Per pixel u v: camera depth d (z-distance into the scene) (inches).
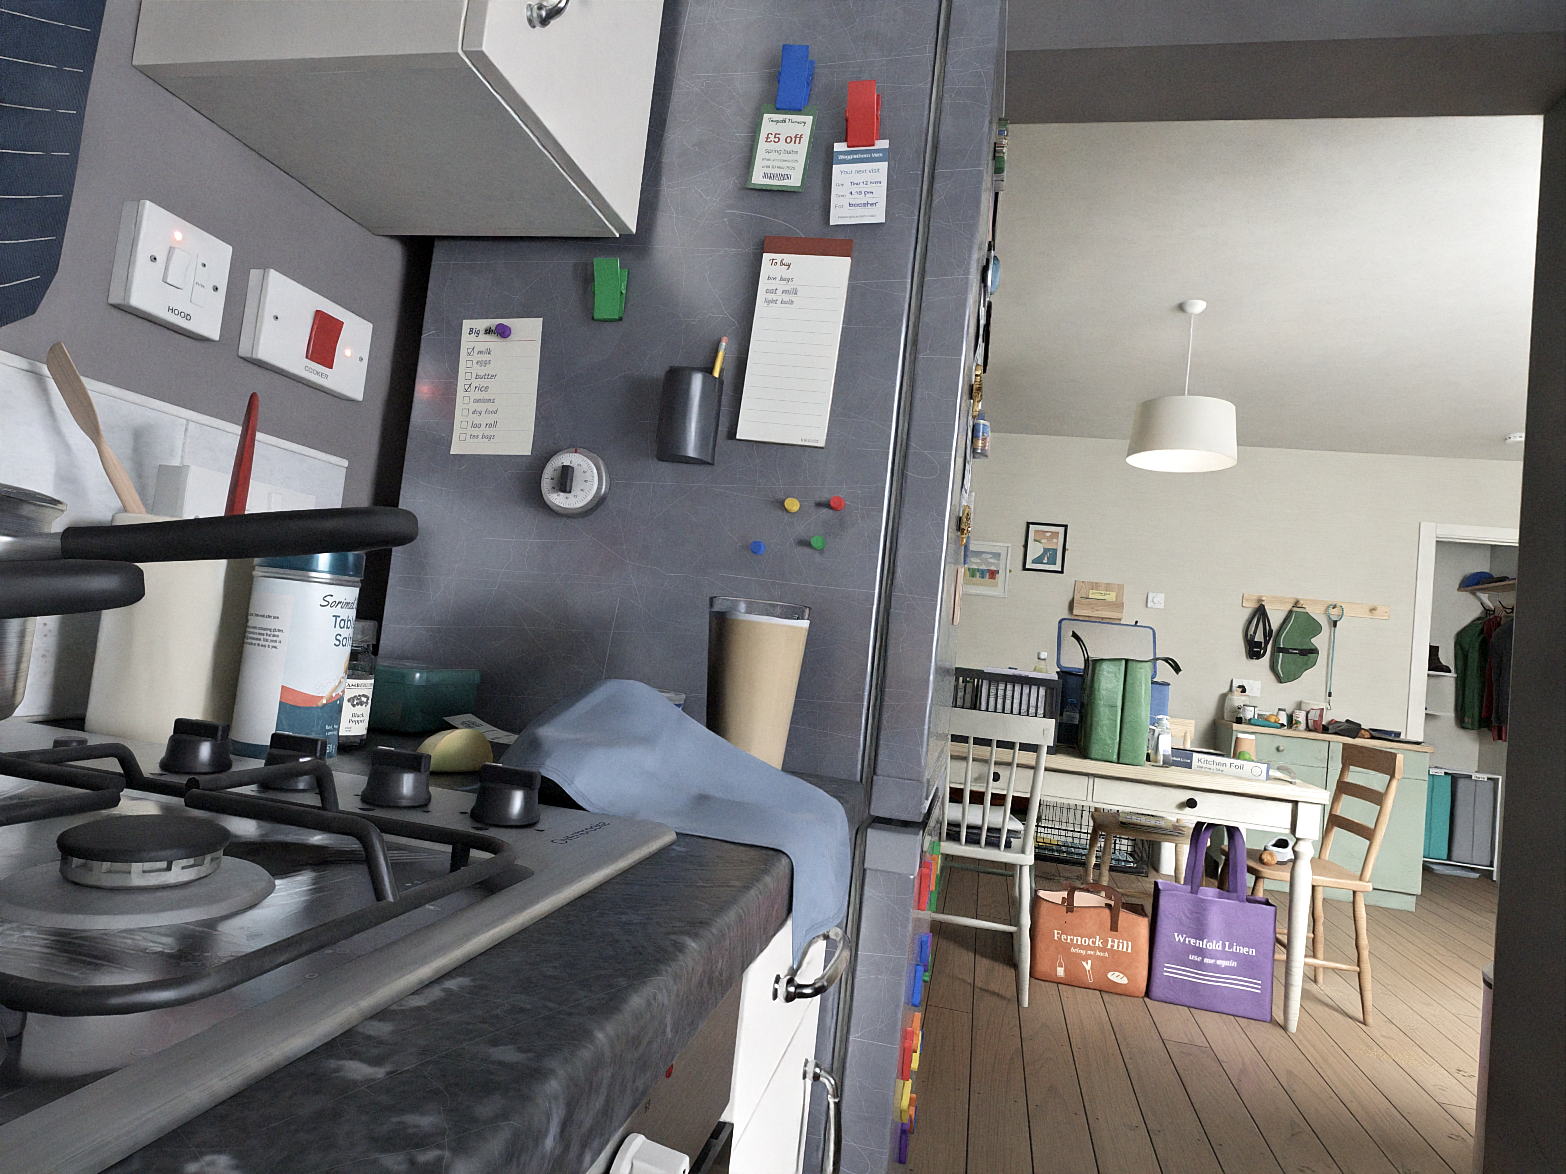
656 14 37.31
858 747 34.64
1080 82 66.18
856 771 34.59
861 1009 33.80
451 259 40.20
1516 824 59.58
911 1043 36.95
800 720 35.19
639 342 37.96
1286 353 151.79
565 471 36.63
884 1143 33.25
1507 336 135.51
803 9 37.66
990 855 113.22
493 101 28.49
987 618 221.44
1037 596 219.39
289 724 24.66
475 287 39.83
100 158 28.05
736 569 36.25
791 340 36.18
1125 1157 78.60
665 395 36.02
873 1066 33.54
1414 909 185.57
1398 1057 107.71
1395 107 65.16
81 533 16.14
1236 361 158.01
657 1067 12.62
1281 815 114.41
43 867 13.46
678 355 37.54
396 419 42.71
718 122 38.04
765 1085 24.51
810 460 35.98
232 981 9.83
